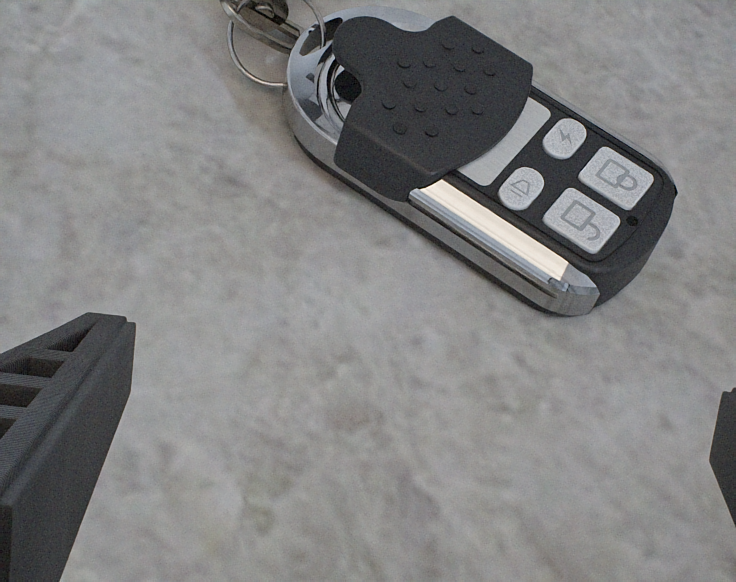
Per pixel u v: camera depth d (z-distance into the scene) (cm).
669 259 35.0
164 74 35.4
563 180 33.4
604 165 33.8
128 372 15.1
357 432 31.0
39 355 13.4
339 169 33.9
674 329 33.9
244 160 34.4
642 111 37.4
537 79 37.4
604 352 33.2
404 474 30.6
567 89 37.4
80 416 12.3
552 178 33.4
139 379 30.8
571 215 32.8
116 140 34.1
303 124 33.8
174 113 34.8
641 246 32.7
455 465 31.0
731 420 15.0
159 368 31.0
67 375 12.8
